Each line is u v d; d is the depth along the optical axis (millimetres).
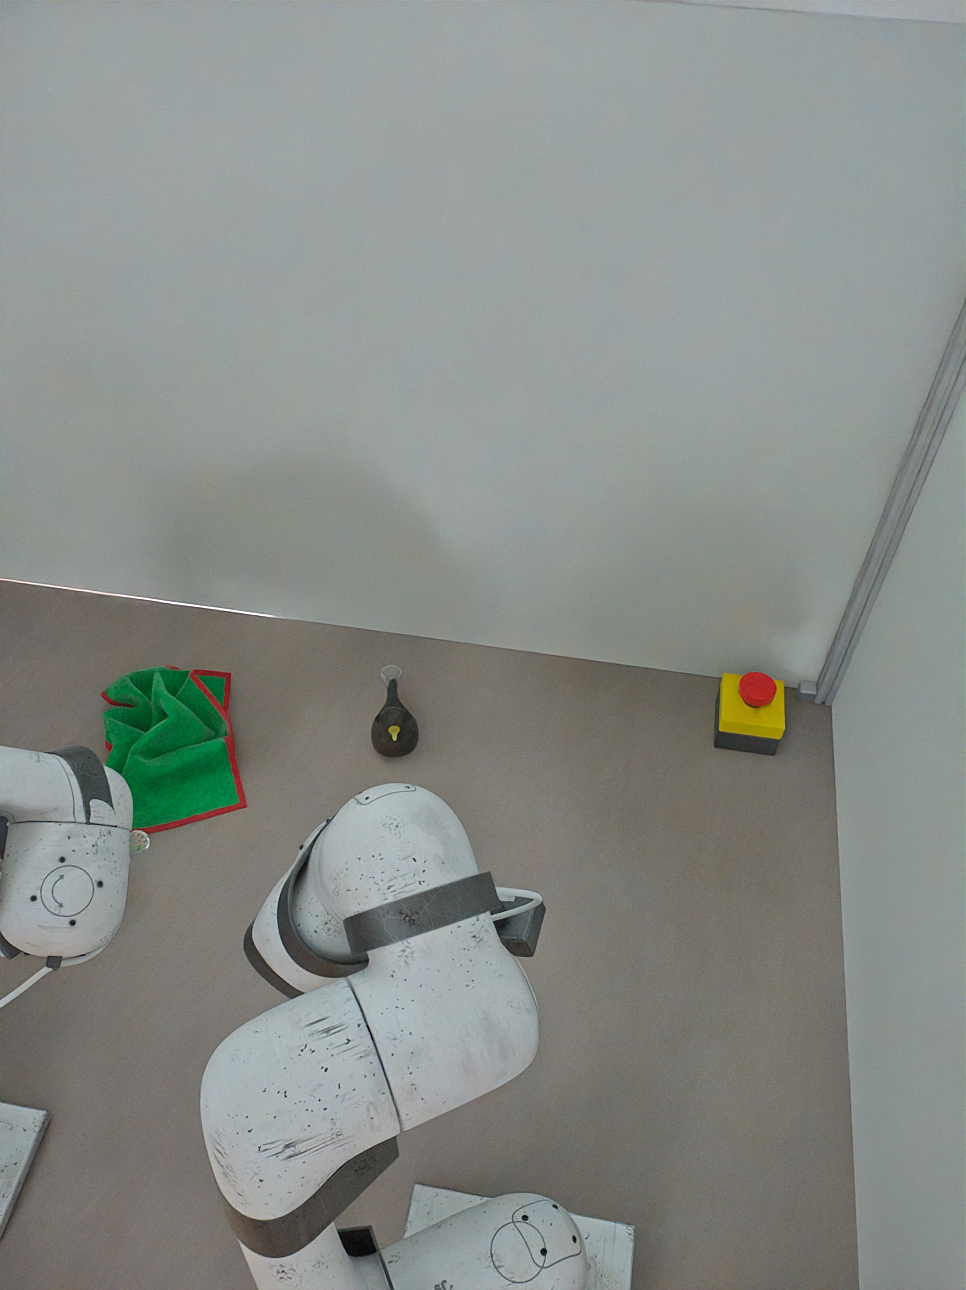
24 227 976
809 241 859
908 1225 768
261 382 1062
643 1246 875
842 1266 866
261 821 1138
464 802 1156
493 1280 599
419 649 1298
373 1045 507
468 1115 943
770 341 932
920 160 798
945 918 781
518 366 996
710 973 1031
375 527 1185
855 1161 914
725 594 1168
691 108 799
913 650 952
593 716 1233
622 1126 937
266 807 1150
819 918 1069
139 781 1141
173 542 1261
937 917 798
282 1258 514
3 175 940
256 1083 497
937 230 835
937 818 829
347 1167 529
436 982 520
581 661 1288
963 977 731
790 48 757
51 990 1014
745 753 1201
